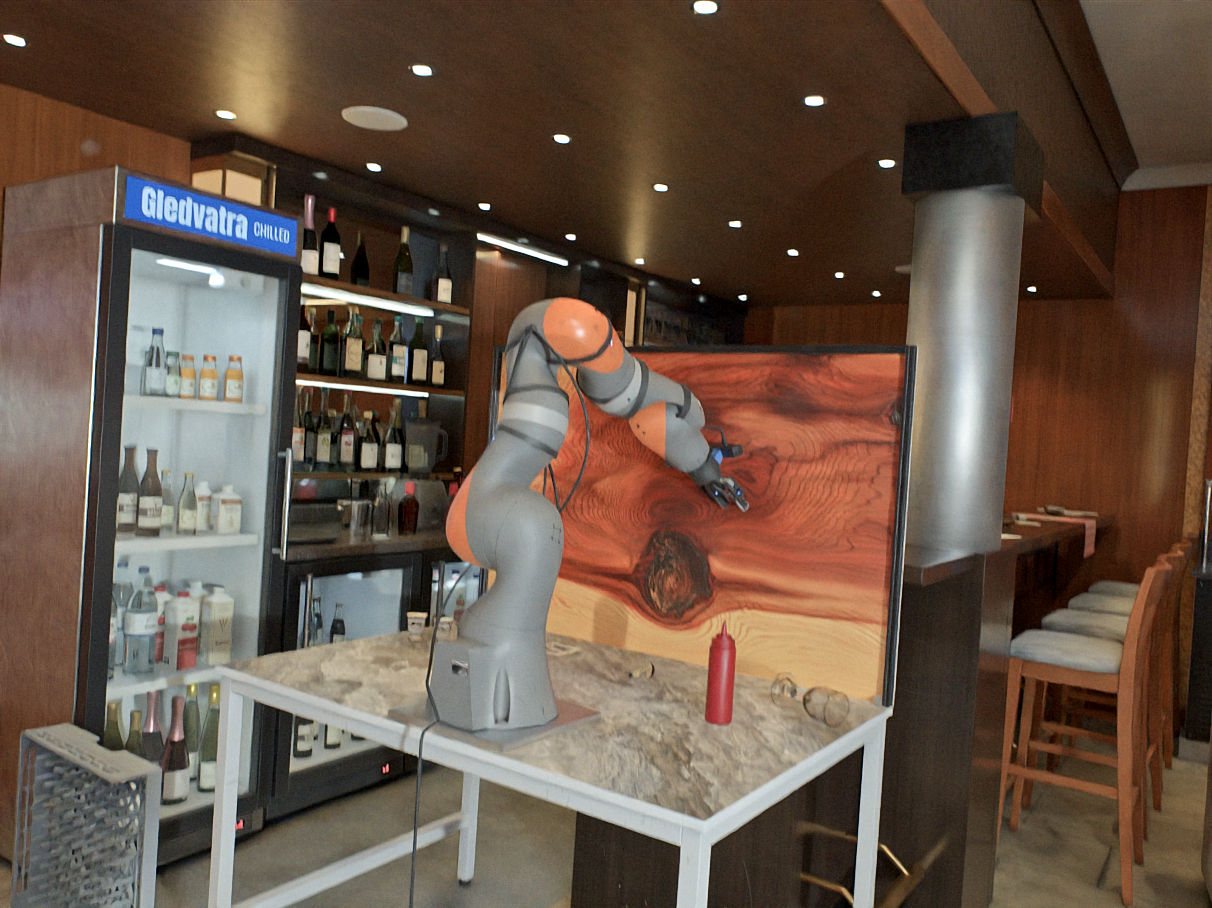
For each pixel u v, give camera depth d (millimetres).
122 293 2527
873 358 2193
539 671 1824
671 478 2489
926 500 2685
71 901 2465
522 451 1854
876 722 2059
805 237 4273
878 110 2632
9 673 2751
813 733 1904
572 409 2677
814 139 2914
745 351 2356
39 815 2504
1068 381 5428
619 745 1753
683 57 2355
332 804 3342
